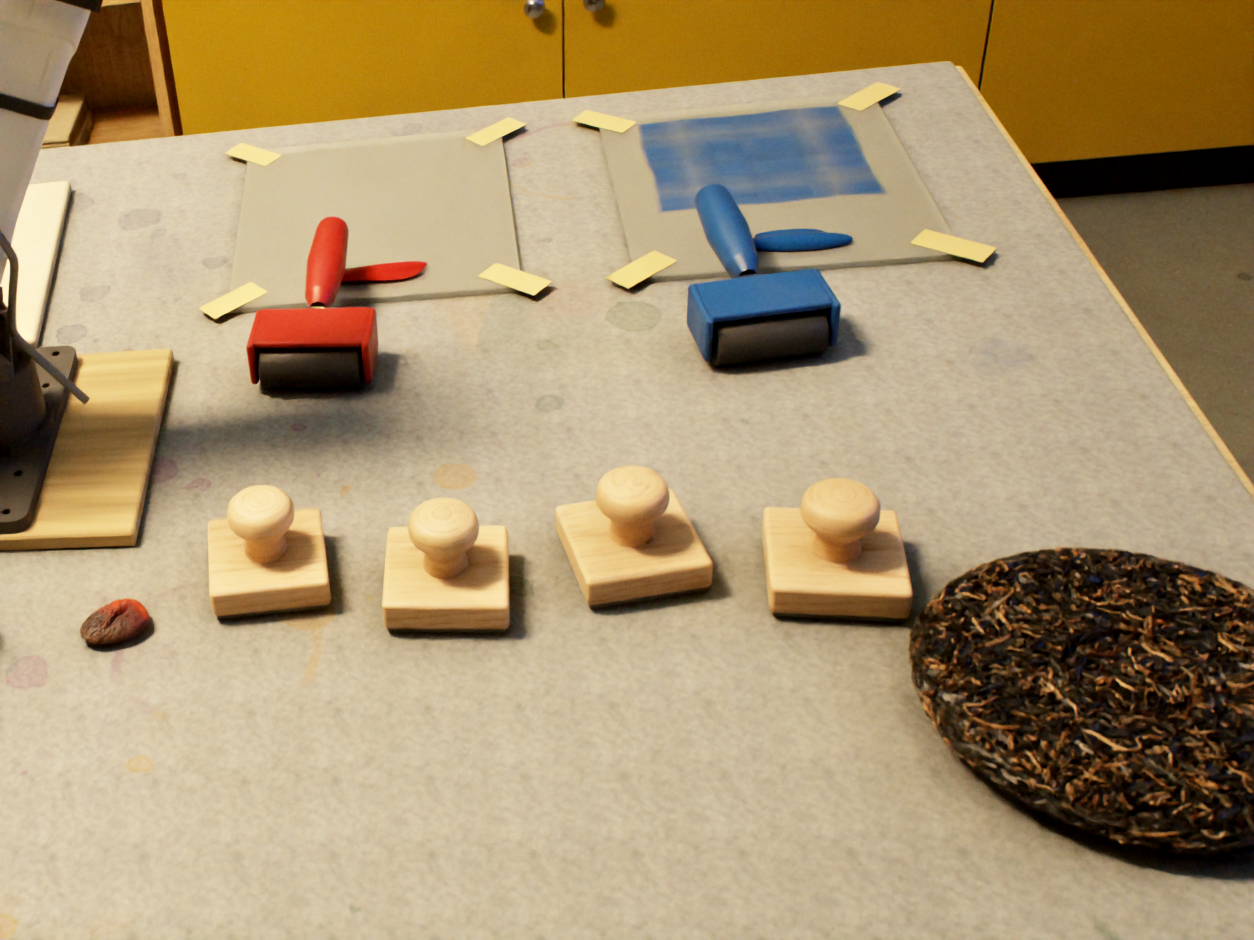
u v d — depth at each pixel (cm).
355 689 87.0
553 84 262.4
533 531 94.8
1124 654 77.1
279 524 90.8
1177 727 73.1
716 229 109.1
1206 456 90.5
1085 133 256.2
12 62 91.2
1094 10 244.3
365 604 92.2
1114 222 262.3
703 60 256.8
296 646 90.4
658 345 107.8
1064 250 108.8
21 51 90.7
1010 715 75.3
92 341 120.2
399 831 78.8
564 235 121.1
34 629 95.2
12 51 90.7
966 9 246.6
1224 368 228.7
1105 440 92.9
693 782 78.2
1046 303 104.3
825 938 70.2
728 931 71.3
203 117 273.8
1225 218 258.0
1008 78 252.4
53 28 89.6
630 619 87.7
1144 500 88.5
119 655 92.2
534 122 136.7
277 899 76.7
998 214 113.6
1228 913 68.0
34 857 81.3
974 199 115.7
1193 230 256.9
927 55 251.7
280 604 91.8
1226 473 89.1
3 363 101.0
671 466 97.5
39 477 104.0
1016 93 253.7
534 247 120.4
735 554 90.4
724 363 103.5
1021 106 254.8
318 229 117.3
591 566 88.2
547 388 106.0
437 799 80.0
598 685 84.3
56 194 138.2
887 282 109.2
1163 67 248.3
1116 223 262.0
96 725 88.0
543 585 91.0
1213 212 259.9
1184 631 77.6
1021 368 99.4
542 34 257.5
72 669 91.9
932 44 250.6
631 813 77.3
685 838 75.7
